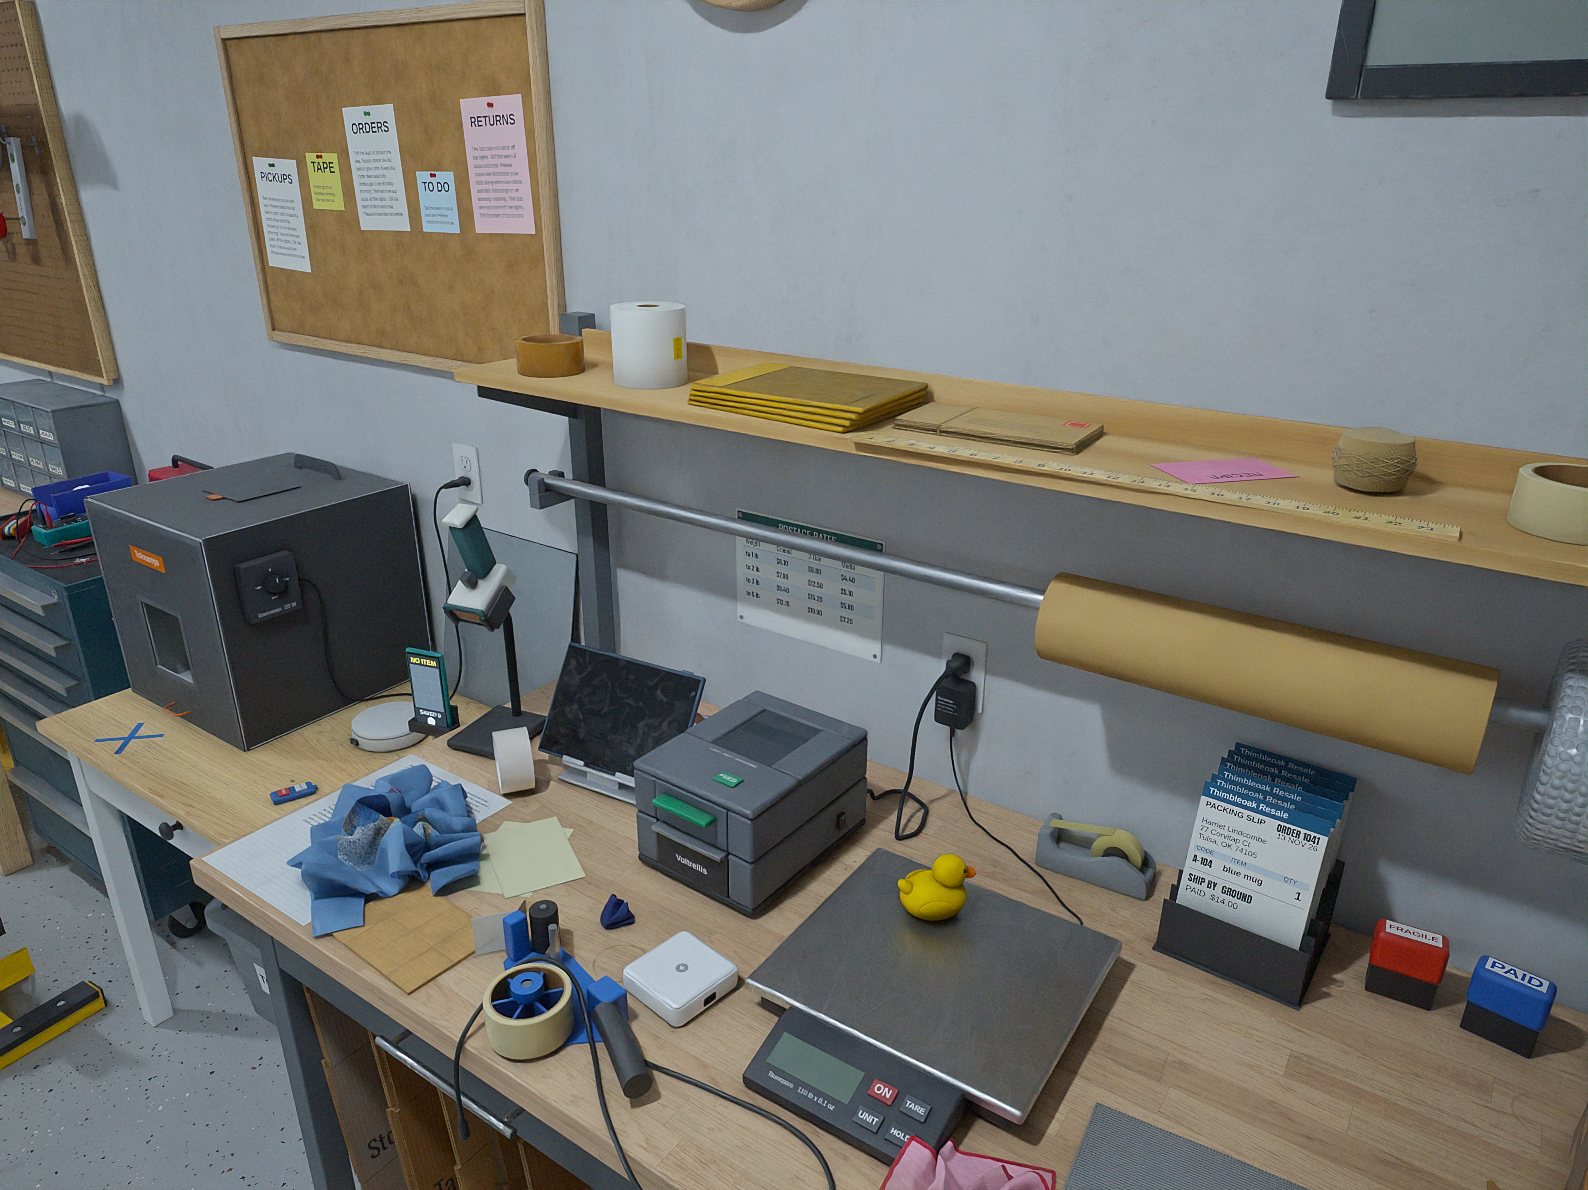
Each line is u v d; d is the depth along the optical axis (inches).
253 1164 80.90
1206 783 49.84
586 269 69.07
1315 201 44.79
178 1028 93.30
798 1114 42.12
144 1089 87.22
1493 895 49.30
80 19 93.57
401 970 49.36
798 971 47.21
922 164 54.04
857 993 46.01
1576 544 36.20
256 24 78.89
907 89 53.28
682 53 60.01
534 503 69.04
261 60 80.35
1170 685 47.45
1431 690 41.67
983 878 56.40
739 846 51.74
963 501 58.66
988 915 50.83
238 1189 78.94
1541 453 41.27
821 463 63.27
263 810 71.81
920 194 54.59
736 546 69.04
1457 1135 41.83
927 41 51.97
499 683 84.40
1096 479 42.57
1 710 100.86
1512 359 42.62
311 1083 63.47
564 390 58.35
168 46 87.43
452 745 67.58
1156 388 50.88
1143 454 46.64
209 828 69.84
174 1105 85.80
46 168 103.16
